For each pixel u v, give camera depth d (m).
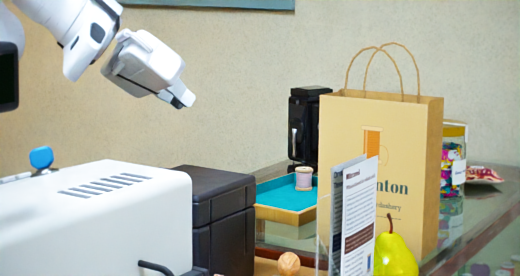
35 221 0.775
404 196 1.304
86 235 0.825
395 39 2.143
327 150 1.351
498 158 2.044
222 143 2.451
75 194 0.862
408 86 2.142
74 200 0.843
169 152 2.553
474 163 2.007
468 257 1.418
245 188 1.239
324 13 2.235
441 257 1.347
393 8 2.135
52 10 1.173
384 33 2.156
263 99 2.363
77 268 0.817
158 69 1.155
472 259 2.110
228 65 2.407
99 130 2.684
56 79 2.754
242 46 2.376
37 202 0.833
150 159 2.593
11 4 2.821
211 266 1.182
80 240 0.818
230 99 2.418
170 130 2.540
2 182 1.012
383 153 1.310
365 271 1.110
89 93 2.687
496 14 2.002
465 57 2.056
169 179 0.939
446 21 2.069
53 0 1.167
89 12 1.176
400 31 2.134
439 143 1.344
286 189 1.696
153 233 0.913
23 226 0.761
